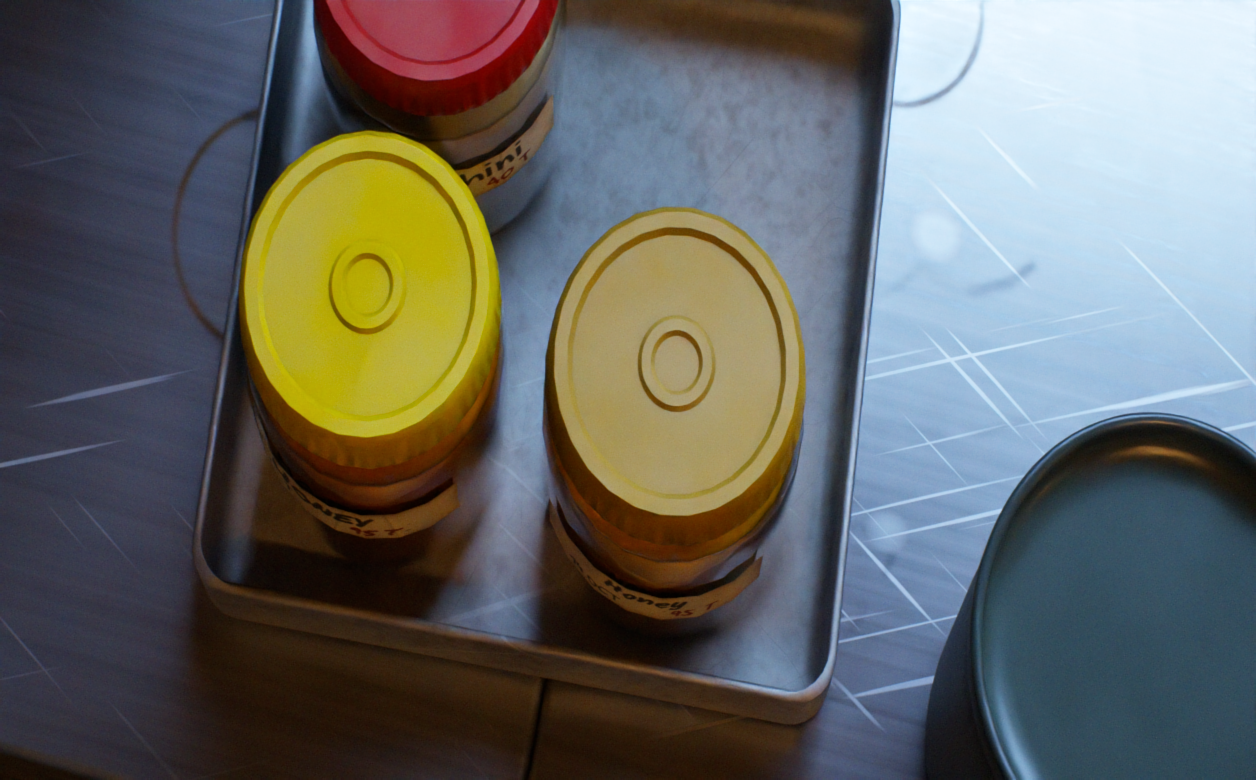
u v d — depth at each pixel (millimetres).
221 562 866
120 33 909
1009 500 766
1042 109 911
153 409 881
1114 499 776
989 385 890
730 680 837
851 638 871
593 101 904
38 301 888
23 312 887
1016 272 898
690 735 863
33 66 905
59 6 910
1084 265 899
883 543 878
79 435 879
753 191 899
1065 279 898
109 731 859
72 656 863
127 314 888
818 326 890
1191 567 772
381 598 867
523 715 863
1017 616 768
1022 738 761
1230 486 777
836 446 879
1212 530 775
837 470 876
